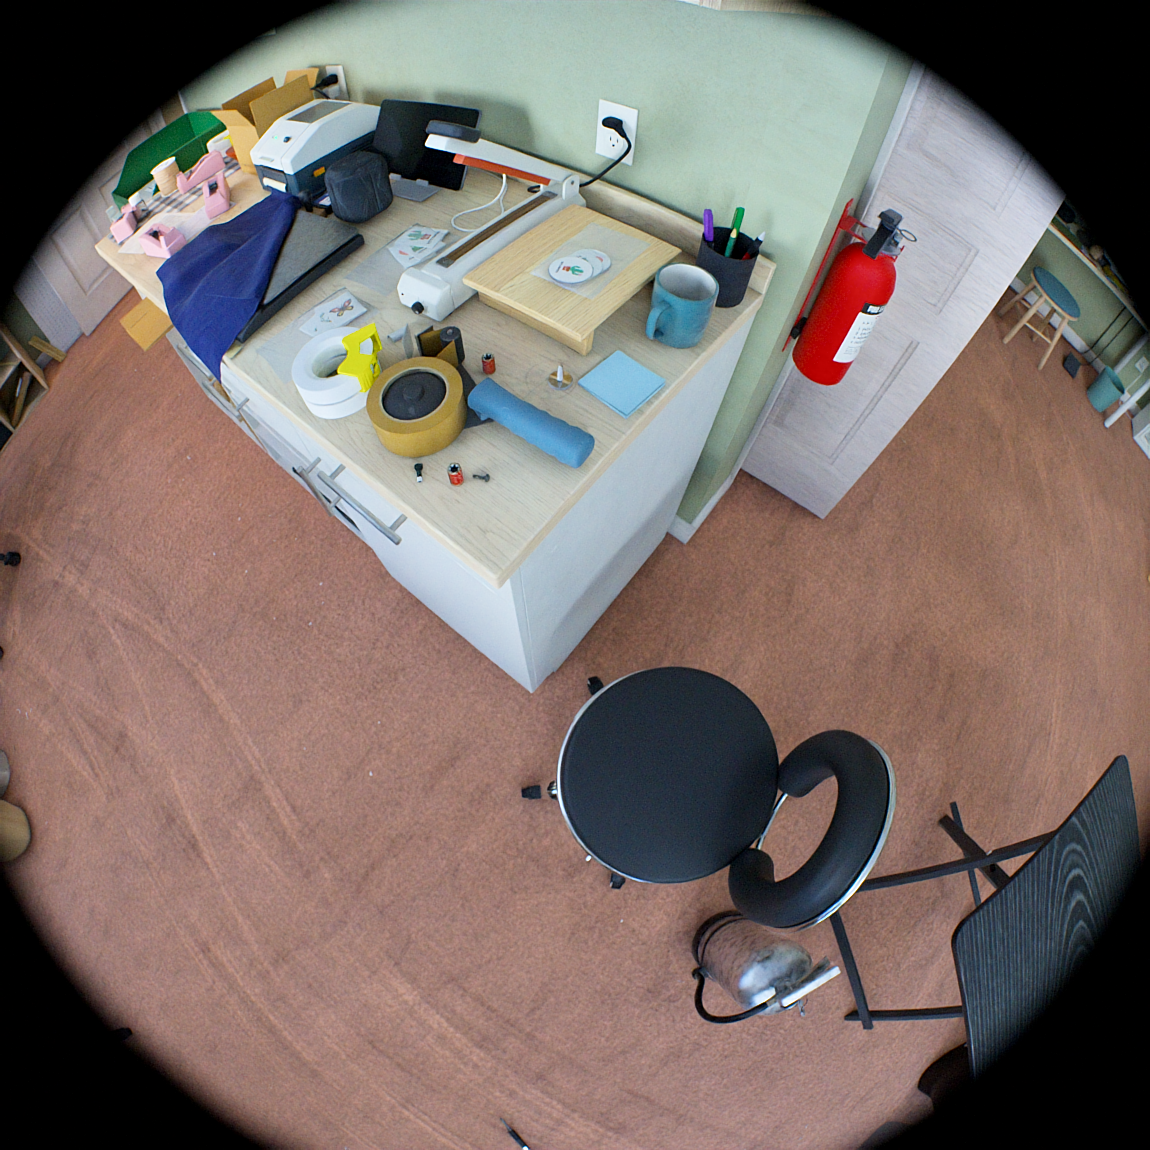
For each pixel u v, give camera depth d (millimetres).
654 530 1370
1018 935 592
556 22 511
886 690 1492
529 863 1332
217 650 1473
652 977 1233
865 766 723
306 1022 1130
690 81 522
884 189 697
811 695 1485
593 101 637
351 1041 1123
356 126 762
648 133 647
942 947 1222
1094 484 1813
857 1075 1081
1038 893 615
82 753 1329
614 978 1232
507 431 659
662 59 507
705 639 1529
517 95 690
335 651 1488
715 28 416
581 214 724
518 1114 1067
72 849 1211
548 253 688
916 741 1443
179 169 989
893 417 1150
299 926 1235
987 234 624
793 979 880
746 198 657
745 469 1674
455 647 1504
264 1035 1094
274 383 684
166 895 1215
